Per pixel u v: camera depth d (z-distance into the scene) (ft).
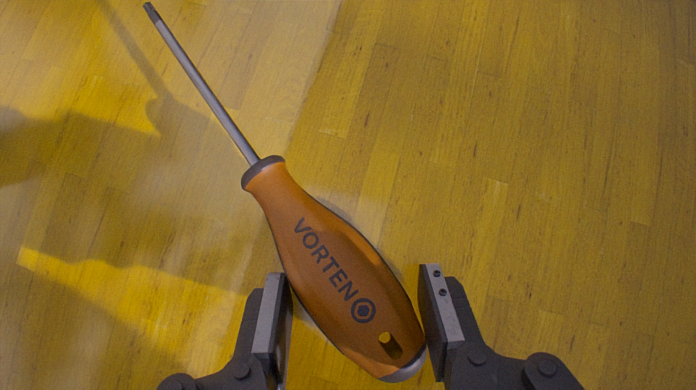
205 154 0.528
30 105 0.541
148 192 0.517
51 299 0.486
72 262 0.497
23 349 0.470
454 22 0.572
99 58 0.556
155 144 0.530
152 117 0.537
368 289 0.396
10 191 0.514
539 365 0.303
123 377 0.469
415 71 0.555
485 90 0.551
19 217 0.507
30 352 0.470
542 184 0.526
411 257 0.505
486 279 0.501
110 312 0.485
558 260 0.506
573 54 0.566
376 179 0.524
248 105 0.542
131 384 0.468
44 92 0.545
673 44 0.577
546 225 0.515
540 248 0.509
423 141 0.535
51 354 0.471
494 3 0.580
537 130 0.541
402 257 0.505
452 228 0.513
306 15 0.570
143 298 0.490
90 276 0.494
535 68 0.559
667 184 0.529
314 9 0.573
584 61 0.564
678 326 0.488
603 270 0.504
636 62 0.567
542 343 0.485
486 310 0.493
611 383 0.474
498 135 0.538
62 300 0.486
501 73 0.557
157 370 0.472
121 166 0.523
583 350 0.483
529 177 0.527
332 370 0.477
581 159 0.533
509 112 0.545
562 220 0.516
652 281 0.501
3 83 0.548
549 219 0.516
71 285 0.490
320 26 0.567
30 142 0.529
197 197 0.516
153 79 0.549
